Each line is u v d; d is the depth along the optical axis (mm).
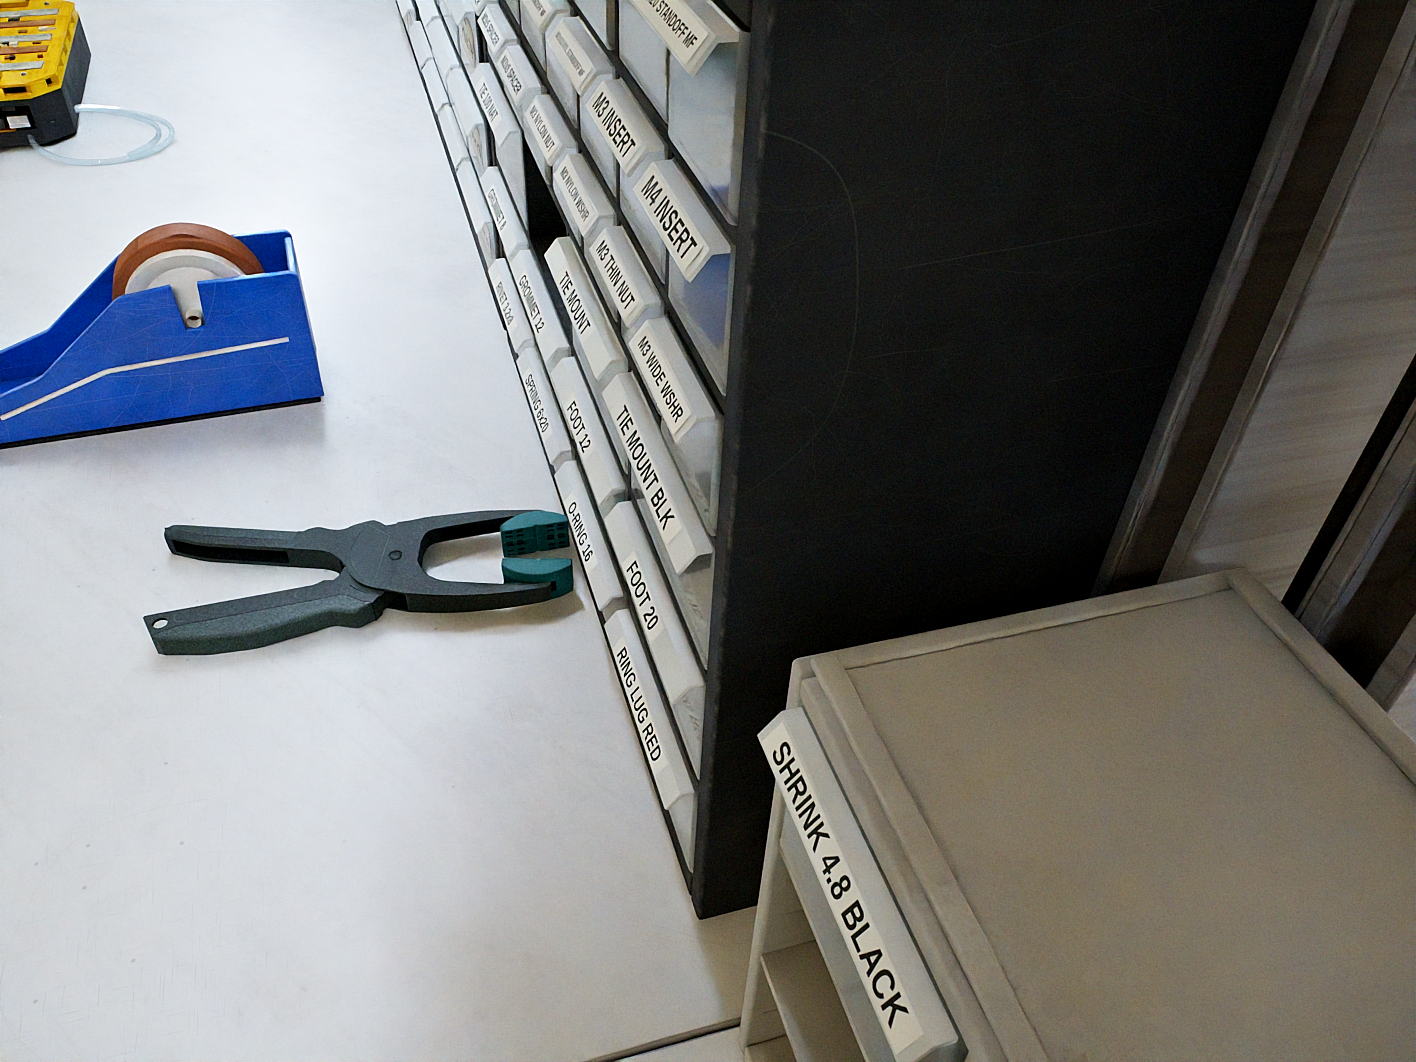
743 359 315
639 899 523
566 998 487
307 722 592
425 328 886
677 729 492
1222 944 257
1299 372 348
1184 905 264
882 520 375
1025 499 390
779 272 299
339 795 559
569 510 615
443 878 527
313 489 733
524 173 654
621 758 583
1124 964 252
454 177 1079
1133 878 268
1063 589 431
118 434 768
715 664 403
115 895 513
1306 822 283
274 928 505
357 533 677
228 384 771
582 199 458
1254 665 322
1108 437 382
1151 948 255
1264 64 302
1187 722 305
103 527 697
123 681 607
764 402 327
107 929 501
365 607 633
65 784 557
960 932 253
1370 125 298
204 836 538
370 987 486
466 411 805
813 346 319
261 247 780
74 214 1002
